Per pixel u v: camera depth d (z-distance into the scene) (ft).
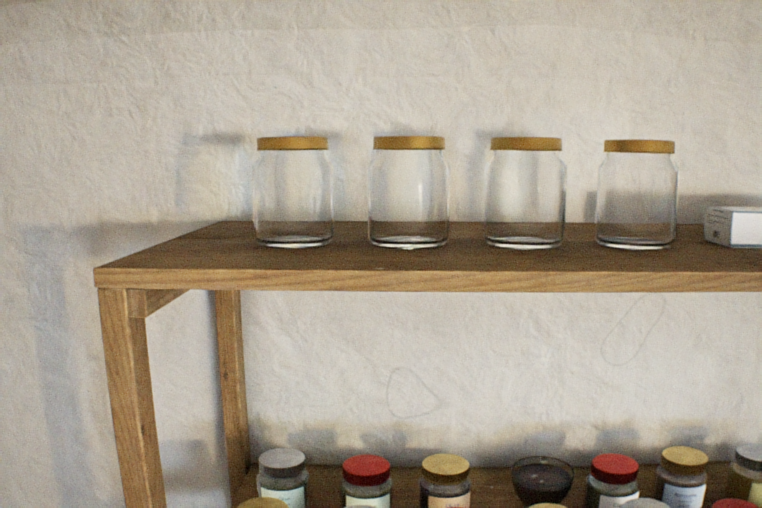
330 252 2.037
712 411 3.119
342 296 3.095
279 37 2.850
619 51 2.795
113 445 3.308
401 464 3.251
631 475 2.552
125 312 1.788
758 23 2.677
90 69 2.932
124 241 3.095
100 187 3.051
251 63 2.897
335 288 1.729
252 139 2.975
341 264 1.813
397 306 3.092
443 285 1.714
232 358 3.020
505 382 3.139
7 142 3.032
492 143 2.128
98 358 3.215
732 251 2.049
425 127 2.932
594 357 3.093
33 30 2.860
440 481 2.602
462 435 3.203
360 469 2.639
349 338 3.133
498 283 1.706
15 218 3.104
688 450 2.717
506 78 2.872
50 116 2.998
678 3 2.663
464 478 2.628
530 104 2.890
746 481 2.603
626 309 3.040
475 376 3.141
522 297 3.057
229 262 1.848
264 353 3.166
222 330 2.996
